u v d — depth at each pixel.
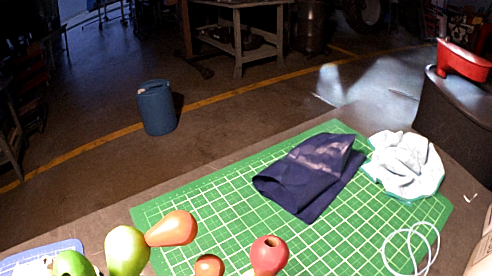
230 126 2.135
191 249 0.359
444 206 0.379
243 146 1.930
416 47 4.310
